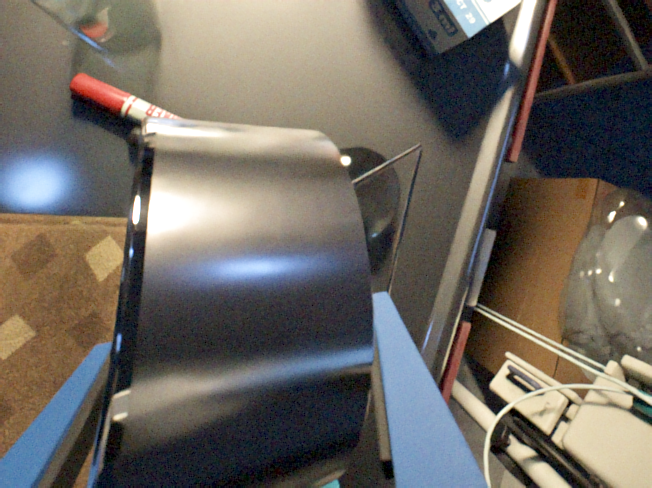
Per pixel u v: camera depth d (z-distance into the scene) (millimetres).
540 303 1158
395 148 431
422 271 412
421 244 418
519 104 542
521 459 485
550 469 458
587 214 1167
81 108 326
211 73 376
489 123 480
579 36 1234
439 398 65
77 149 318
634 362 454
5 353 258
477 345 1295
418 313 400
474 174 459
